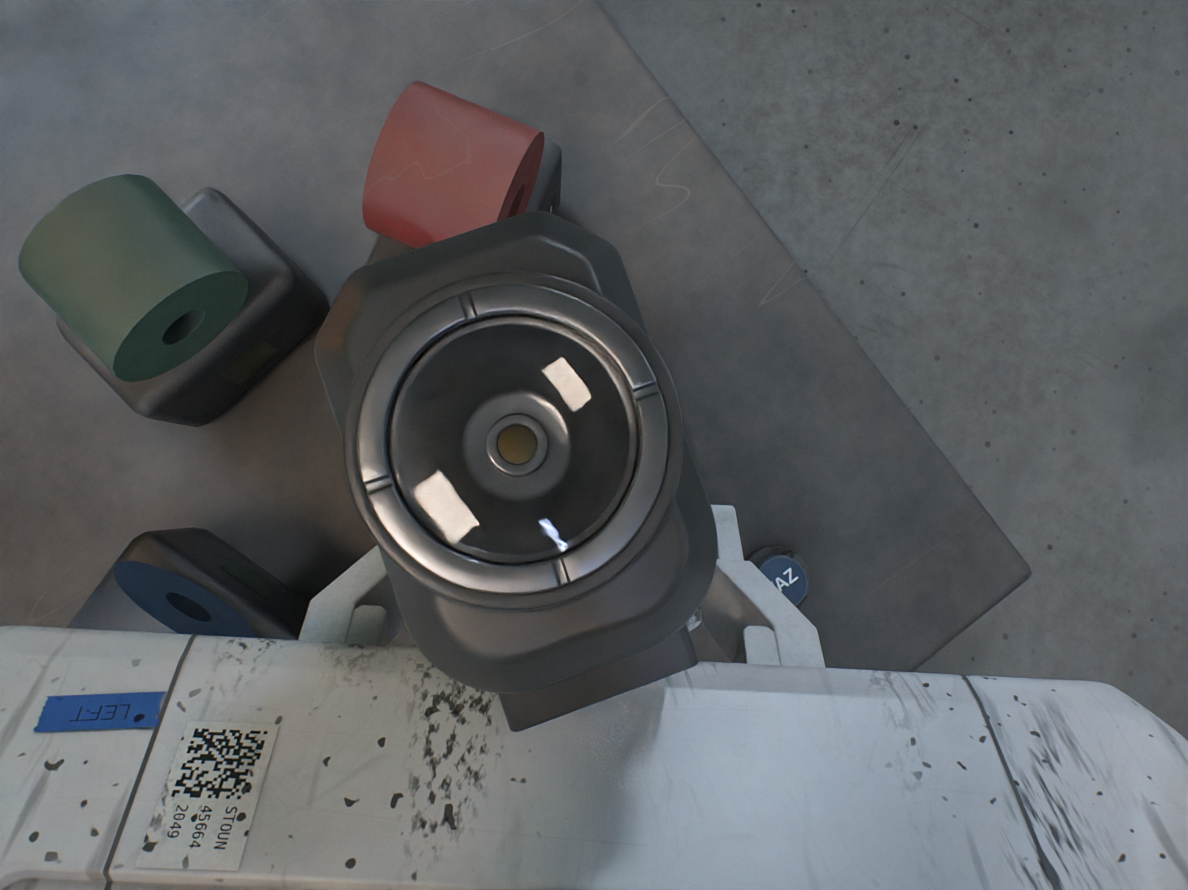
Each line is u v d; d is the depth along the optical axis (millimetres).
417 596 105
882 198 1526
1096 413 1516
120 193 324
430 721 135
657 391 99
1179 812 131
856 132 1532
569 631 103
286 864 118
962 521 453
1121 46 1565
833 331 457
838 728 139
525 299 99
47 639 141
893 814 129
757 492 450
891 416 456
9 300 440
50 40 450
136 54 451
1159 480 1513
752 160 1521
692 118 1521
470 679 108
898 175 1530
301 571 437
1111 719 144
